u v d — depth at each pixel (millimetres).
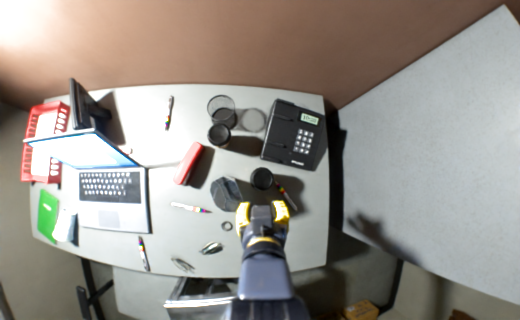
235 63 416
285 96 551
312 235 496
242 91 527
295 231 489
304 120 477
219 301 395
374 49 307
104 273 872
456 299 522
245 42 335
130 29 242
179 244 425
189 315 363
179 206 429
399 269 1276
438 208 248
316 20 258
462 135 199
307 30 289
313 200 514
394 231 372
